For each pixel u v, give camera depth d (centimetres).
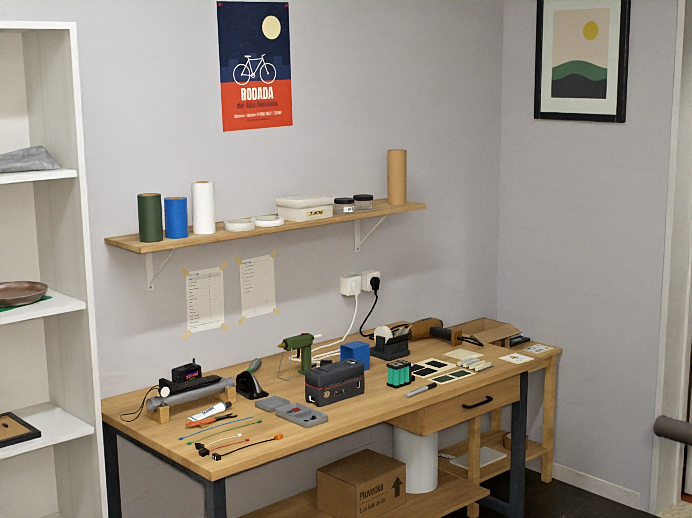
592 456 401.7
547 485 410.9
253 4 318.6
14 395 280.9
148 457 316.8
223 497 255.8
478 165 406.9
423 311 396.9
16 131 269.9
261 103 326.6
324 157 349.1
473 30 392.7
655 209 363.4
